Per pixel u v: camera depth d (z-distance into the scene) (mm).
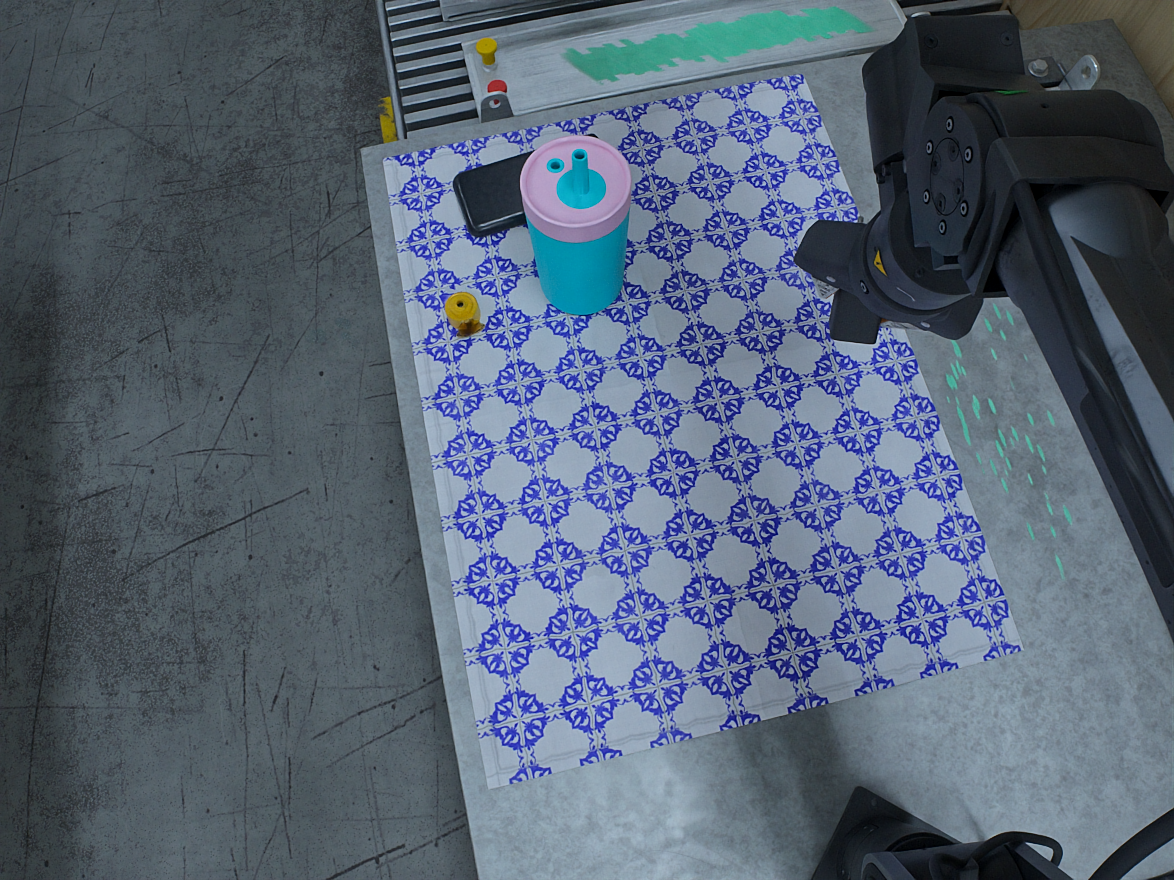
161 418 1618
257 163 1822
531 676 573
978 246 278
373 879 1331
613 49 875
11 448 1604
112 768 1395
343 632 1470
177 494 1564
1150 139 266
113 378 1651
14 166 1846
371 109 1865
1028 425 628
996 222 264
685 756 554
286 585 1501
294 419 1611
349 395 1625
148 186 1811
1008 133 262
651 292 672
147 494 1565
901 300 399
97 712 1428
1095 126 263
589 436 631
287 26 1962
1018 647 571
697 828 538
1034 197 265
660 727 560
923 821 531
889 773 547
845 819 533
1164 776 539
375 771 1390
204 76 1916
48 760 1400
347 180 1799
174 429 1609
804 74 748
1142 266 239
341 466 1576
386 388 1628
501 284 677
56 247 1763
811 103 735
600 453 627
